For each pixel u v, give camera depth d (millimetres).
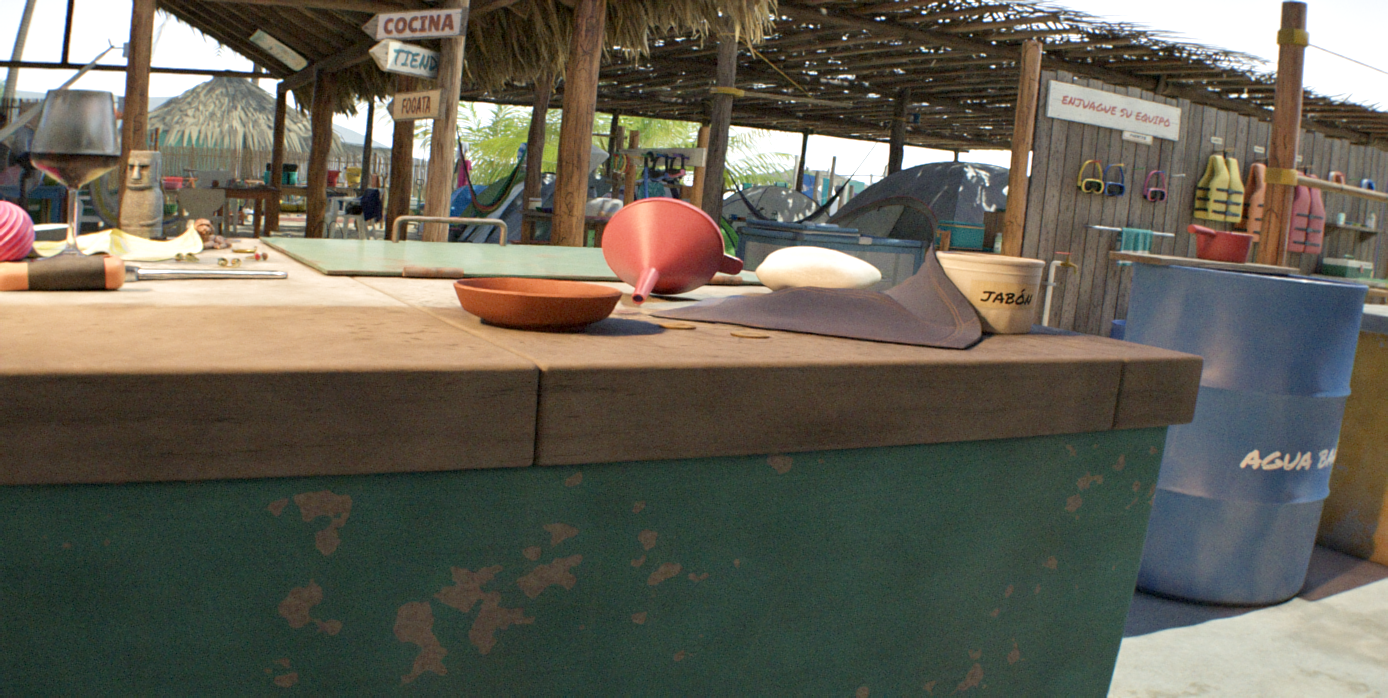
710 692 740
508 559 647
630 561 687
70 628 529
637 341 742
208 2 11828
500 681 661
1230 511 2366
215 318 708
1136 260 2458
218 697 576
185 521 551
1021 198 5573
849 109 15140
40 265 780
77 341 576
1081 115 5668
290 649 592
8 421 489
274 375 550
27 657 520
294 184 16764
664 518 692
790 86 12773
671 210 1022
